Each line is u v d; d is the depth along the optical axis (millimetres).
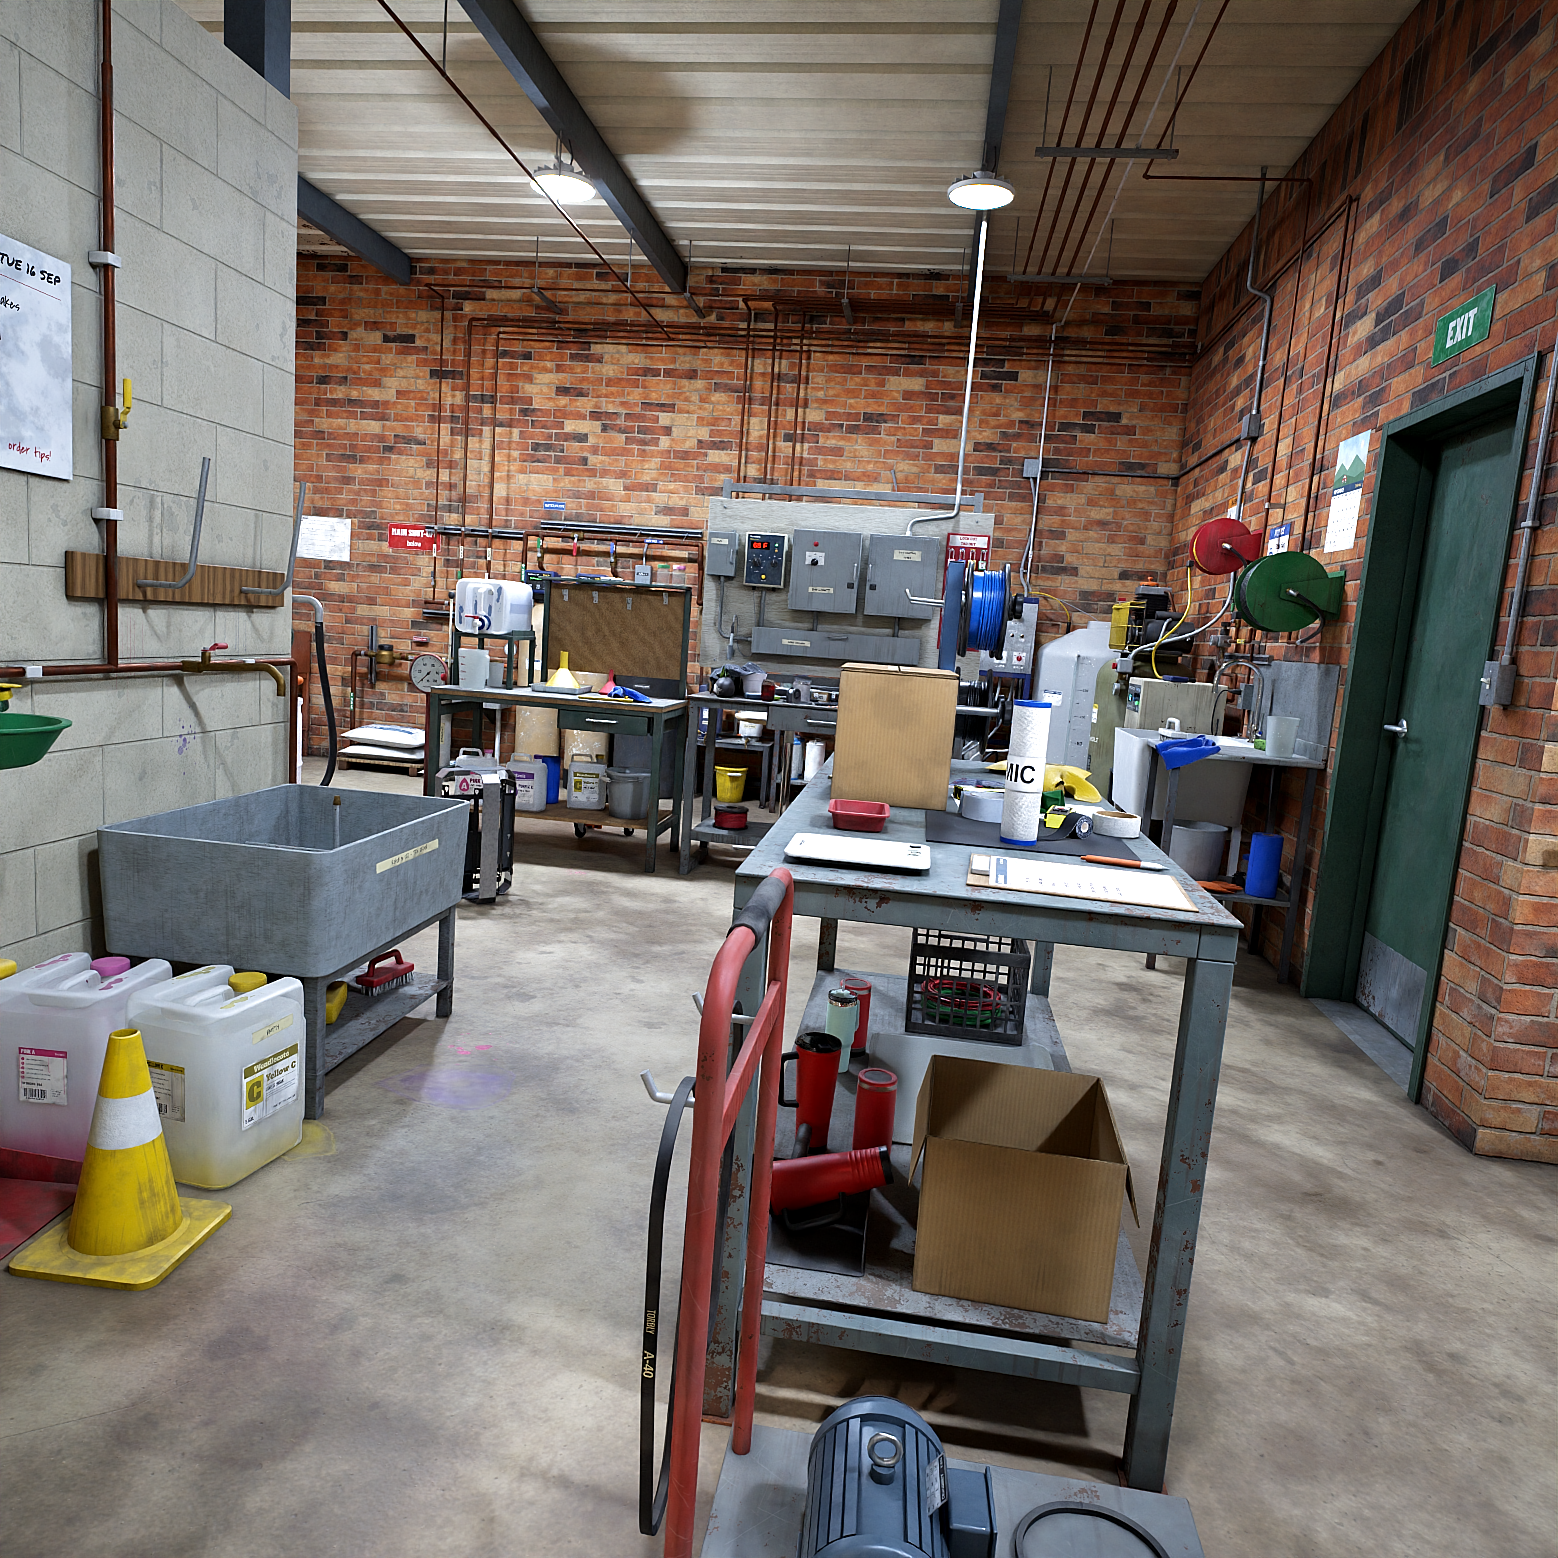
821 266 7080
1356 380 4087
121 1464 1499
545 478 7593
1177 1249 1530
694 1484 950
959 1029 2809
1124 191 5613
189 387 2737
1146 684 5142
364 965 3596
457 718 7907
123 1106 1929
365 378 7685
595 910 4469
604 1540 1435
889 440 7233
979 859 1694
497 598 5285
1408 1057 3447
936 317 7094
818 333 7060
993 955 2772
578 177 5012
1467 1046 2864
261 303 2989
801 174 5668
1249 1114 2937
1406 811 3686
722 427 7377
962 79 4586
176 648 2778
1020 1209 1664
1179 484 6962
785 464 7349
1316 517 4382
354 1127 2497
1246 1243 2285
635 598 5577
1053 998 3785
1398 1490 1626
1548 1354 1984
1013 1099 1989
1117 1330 1652
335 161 5957
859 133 5187
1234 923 1463
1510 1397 1857
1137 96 4016
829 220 6278
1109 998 3830
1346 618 3968
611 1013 3330
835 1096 2407
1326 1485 1626
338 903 2475
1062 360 7018
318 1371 1706
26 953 2390
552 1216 2191
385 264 7209
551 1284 1970
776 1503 1347
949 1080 2005
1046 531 7165
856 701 2219
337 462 7791
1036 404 7074
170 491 2704
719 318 7289
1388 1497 1611
